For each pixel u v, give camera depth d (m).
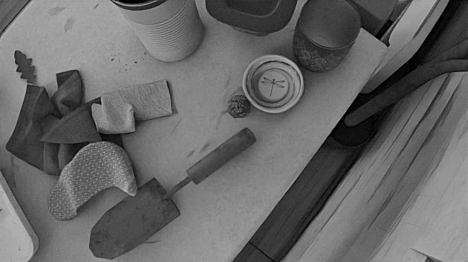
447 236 0.417
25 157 0.528
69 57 0.570
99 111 0.536
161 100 0.547
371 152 1.142
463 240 0.384
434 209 0.506
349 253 0.683
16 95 0.559
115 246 0.493
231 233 0.510
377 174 0.905
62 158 0.509
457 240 0.394
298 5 0.579
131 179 0.504
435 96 0.864
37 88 0.557
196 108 0.548
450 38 1.124
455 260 0.358
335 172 1.255
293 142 0.534
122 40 0.573
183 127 0.542
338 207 1.029
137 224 0.506
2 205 0.520
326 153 1.269
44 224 0.516
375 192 0.809
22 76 0.563
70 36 0.578
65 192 0.517
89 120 0.533
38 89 0.557
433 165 0.599
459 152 0.547
